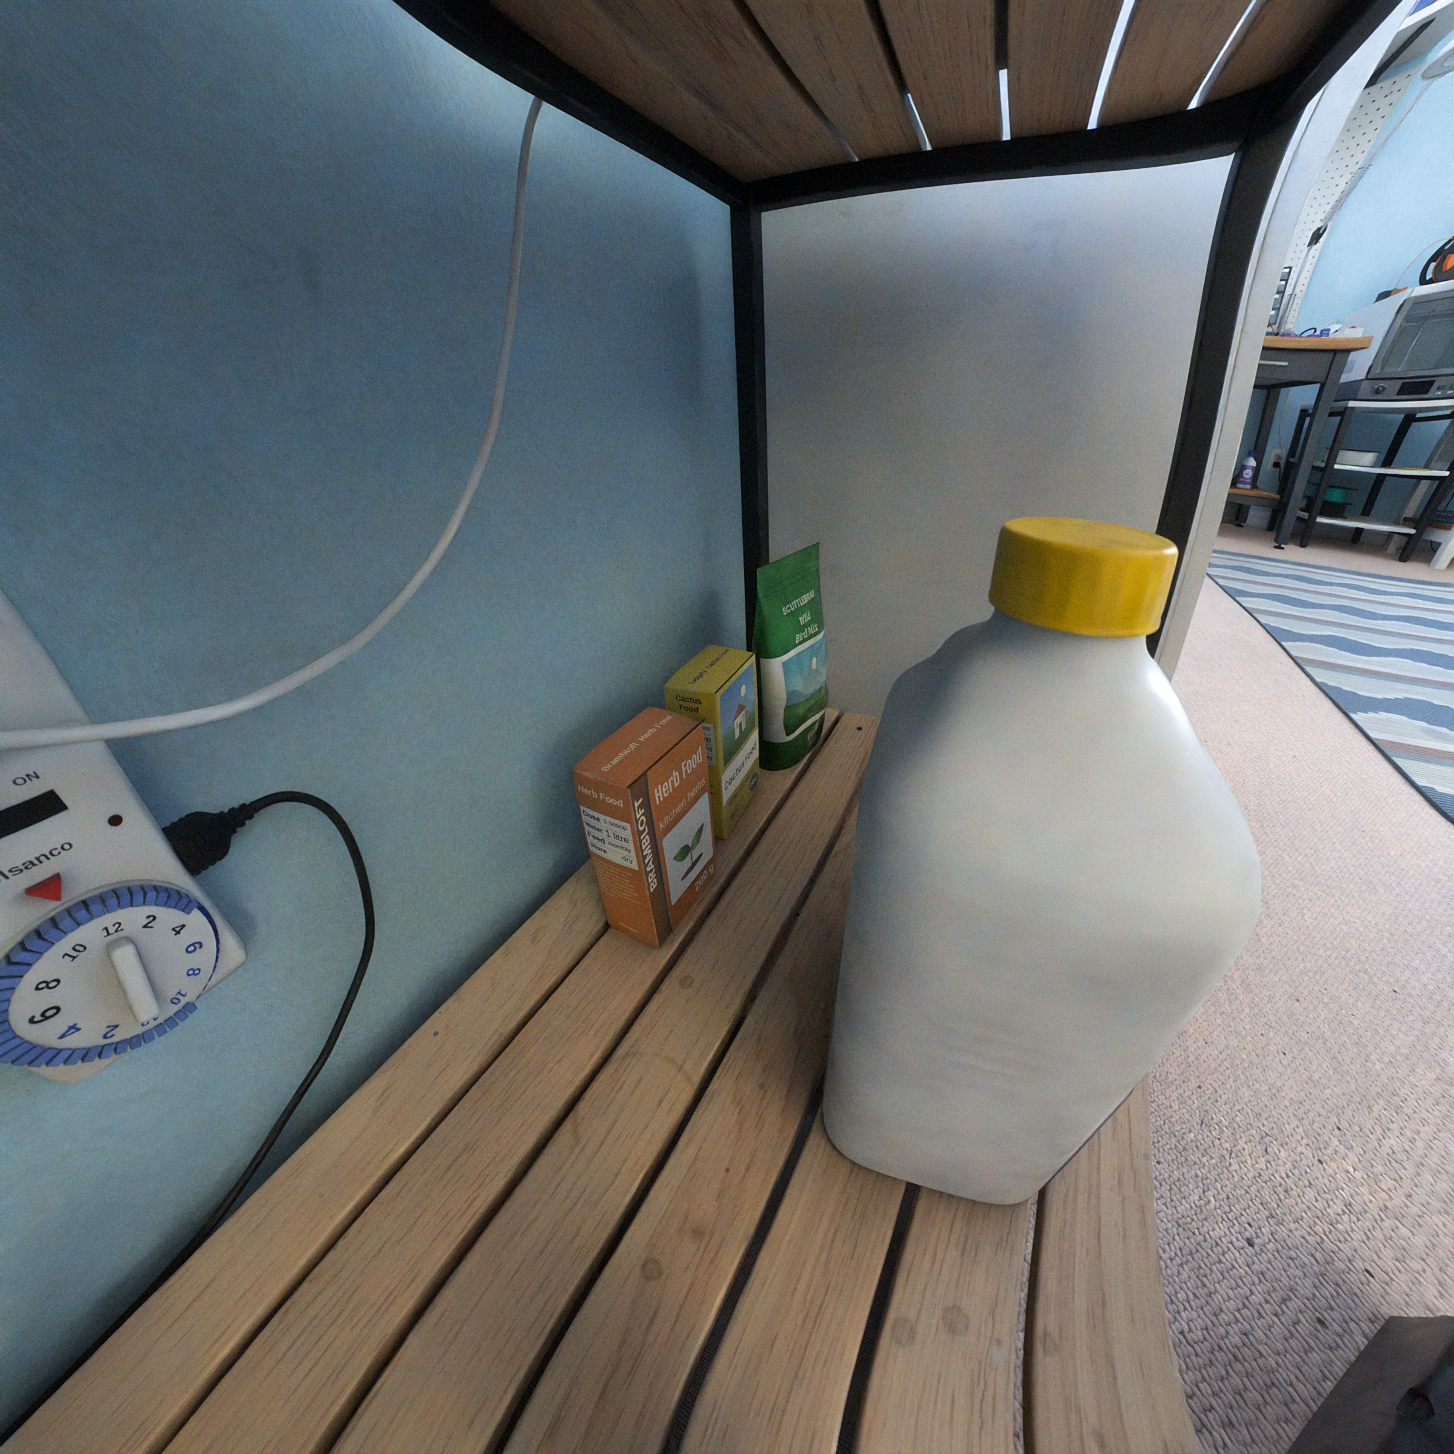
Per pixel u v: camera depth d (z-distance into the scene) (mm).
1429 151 1608
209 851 177
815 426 501
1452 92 1564
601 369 356
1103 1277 161
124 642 163
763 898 345
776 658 417
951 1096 154
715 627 582
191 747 190
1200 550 398
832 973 294
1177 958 102
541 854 402
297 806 235
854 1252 179
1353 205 1702
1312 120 260
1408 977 369
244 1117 221
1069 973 115
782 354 483
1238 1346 217
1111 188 312
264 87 158
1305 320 1898
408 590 217
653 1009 279
